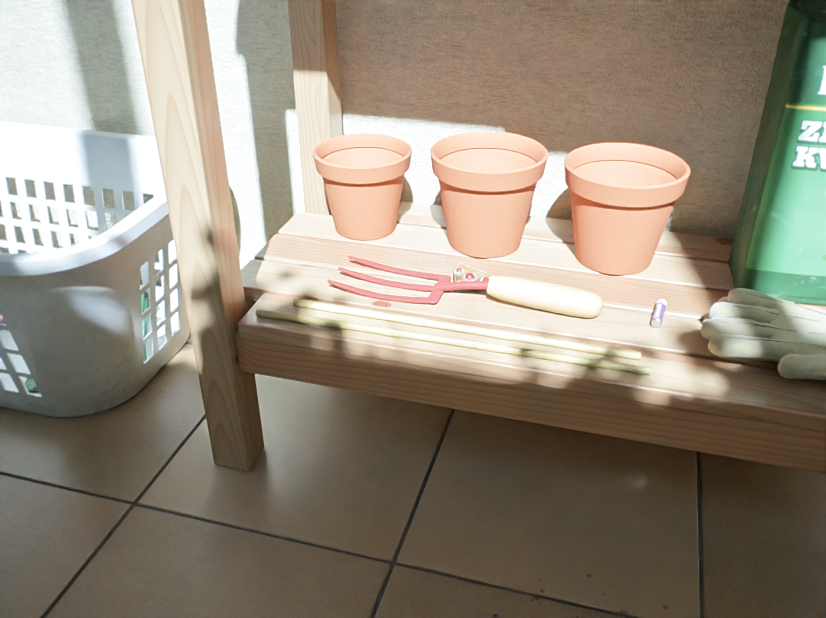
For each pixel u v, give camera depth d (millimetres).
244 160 1144
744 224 850
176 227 771
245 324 822
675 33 901
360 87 1039
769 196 795
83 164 1166
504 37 956
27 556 816
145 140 1123
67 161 1172
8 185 1292
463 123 1025
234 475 916
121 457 943
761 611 756
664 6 891
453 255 955
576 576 792
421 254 952
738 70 903
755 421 714
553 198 1042
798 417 697
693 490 893
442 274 910
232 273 814
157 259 1283
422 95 1021
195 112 703
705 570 798
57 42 1132
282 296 869
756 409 705
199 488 899
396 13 978
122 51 1110
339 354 810
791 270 828
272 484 904
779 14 863
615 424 758
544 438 969
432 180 1078
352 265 929
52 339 912
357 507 873
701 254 949
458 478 911
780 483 902
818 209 789
